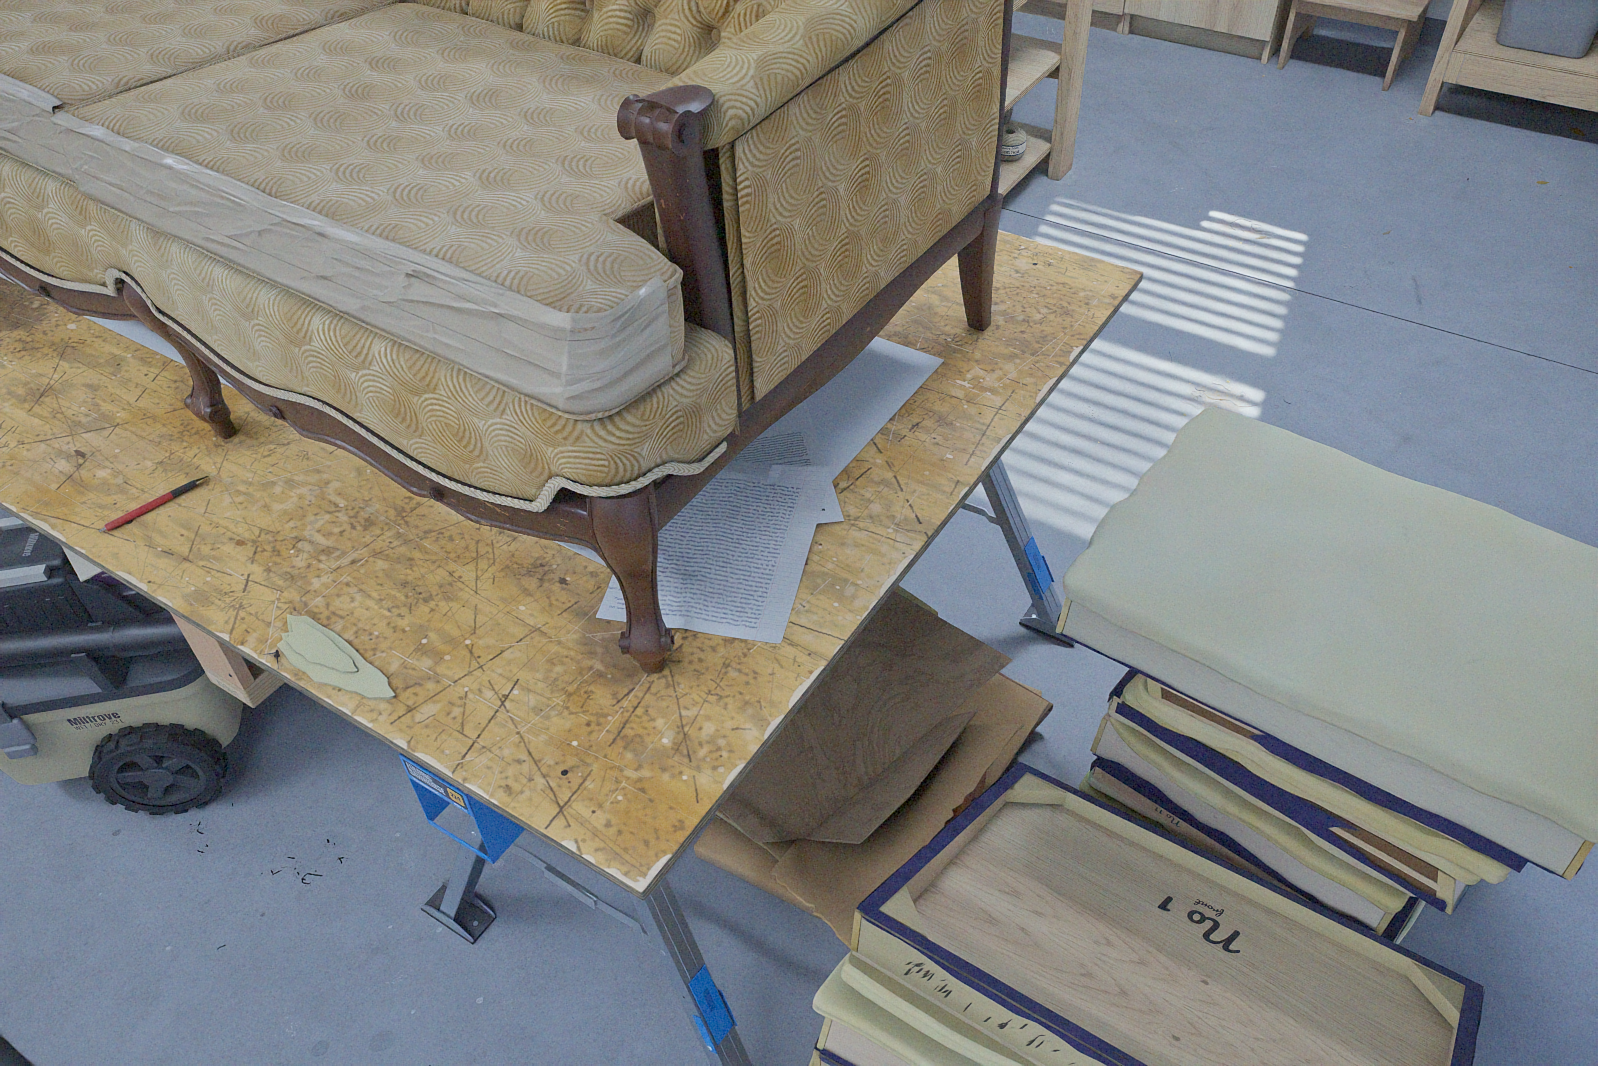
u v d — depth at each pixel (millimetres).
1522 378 2808
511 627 1389
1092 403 2795
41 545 1890
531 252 1077
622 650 1288
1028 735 2081
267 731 2206
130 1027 1822
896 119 1314
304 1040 1799
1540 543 1582
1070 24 3218
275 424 1667
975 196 1551
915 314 1803
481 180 1193
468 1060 1770
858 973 1386
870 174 1313
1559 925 1863
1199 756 1658
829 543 1469
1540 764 1309
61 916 1956
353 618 1407
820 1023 1792
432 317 1097
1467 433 2678
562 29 1540
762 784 1969
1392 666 1408
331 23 1559
